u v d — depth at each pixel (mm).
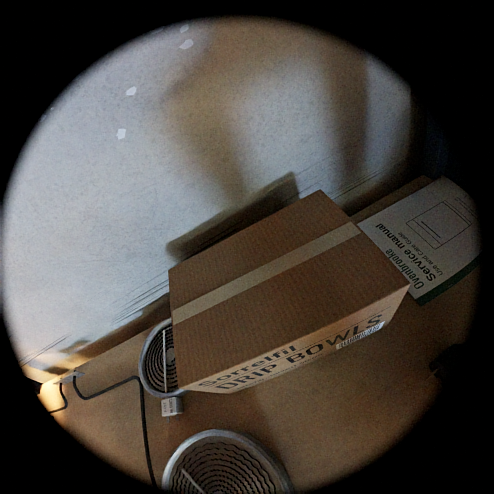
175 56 236
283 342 235
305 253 286
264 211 466
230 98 294
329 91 324
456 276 316
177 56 236
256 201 441
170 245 449
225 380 279
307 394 327
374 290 226
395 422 255
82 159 284
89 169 297
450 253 340
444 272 329
